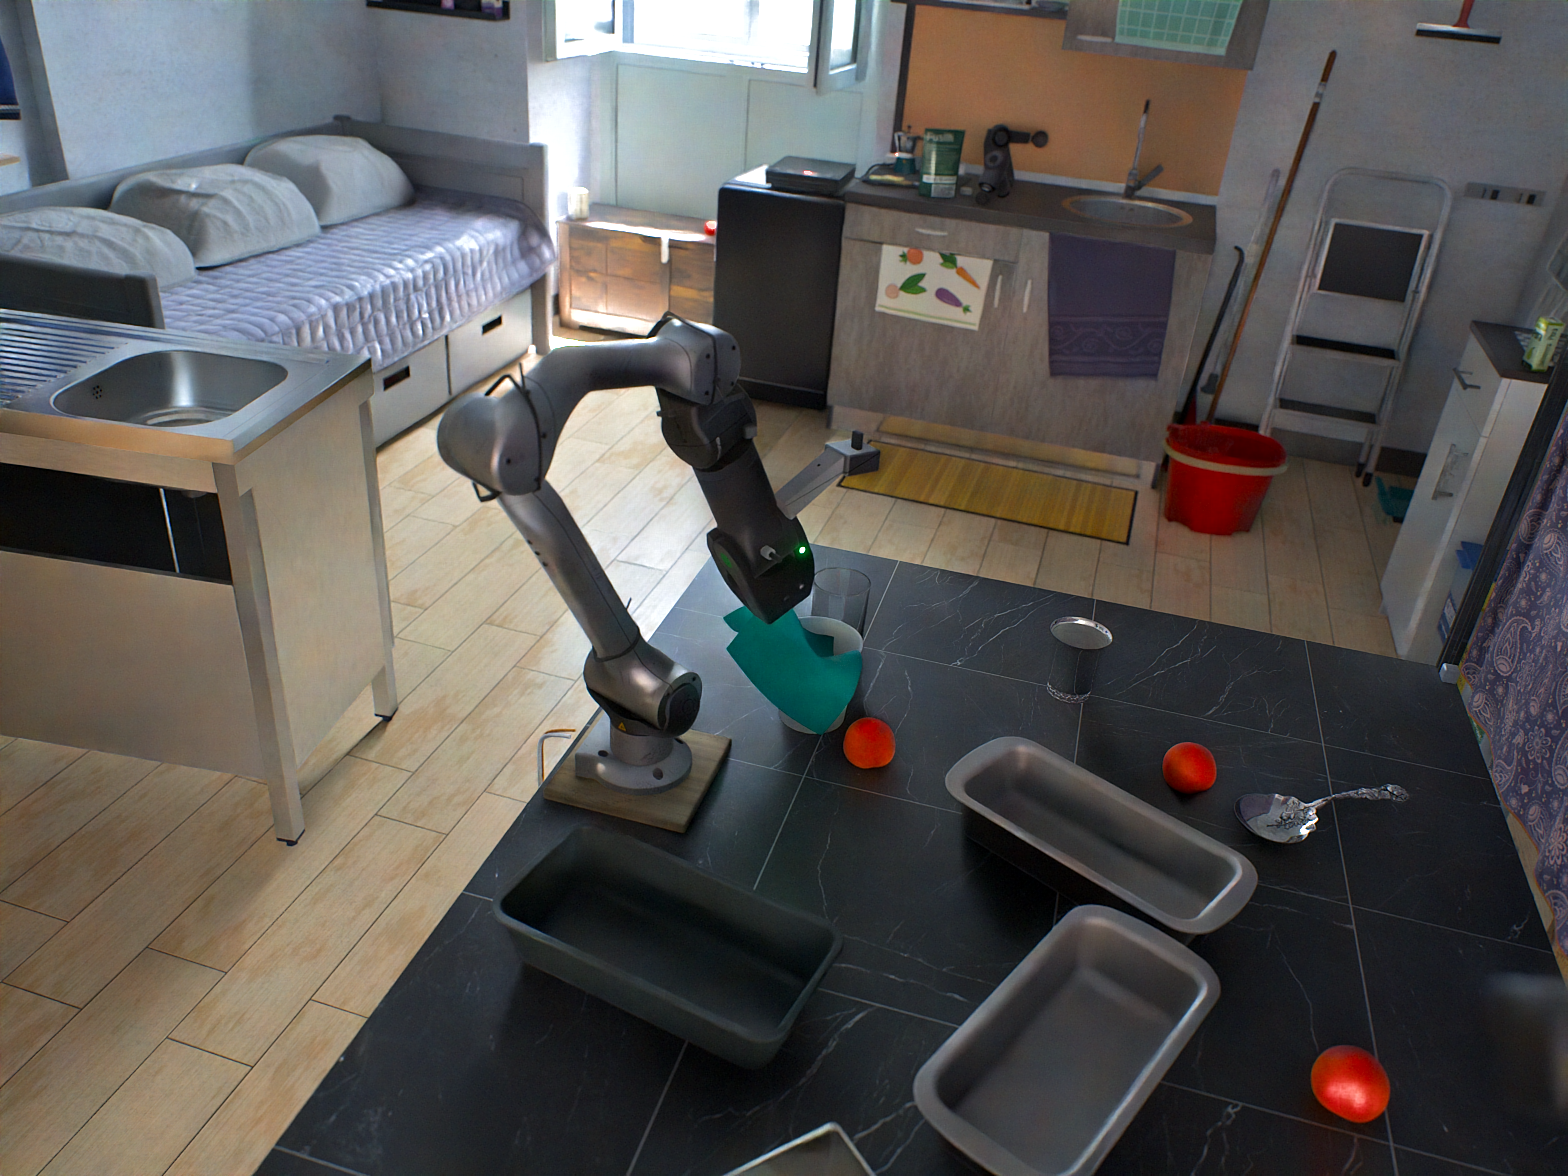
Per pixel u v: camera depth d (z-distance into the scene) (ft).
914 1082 2.985
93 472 6.828
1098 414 13.833
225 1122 6.285
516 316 15.651
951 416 14.353
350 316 12.375
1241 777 4.484
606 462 13.650
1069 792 4.131
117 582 7.176
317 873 7.858
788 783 4.263
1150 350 13.334
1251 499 12.913
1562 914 3.883
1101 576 12.164
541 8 15.833
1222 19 12.439
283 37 14.656
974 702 4.779
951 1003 3.465
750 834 4.020
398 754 8.956
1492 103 13.023
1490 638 5.032
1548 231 13.308
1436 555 10.244
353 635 8.375
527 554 11.696
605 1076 3.171
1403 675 5.189
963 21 14.116
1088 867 3.994
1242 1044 3.415
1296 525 13.542
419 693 9.627
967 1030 3.130
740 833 4.020
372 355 12.800
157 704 7.588
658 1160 2.975
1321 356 14.680
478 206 15.615
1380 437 14.358
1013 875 3.942
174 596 7.158
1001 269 13.412
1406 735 4.800
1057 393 13.860
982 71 14.299
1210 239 12.670
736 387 3.786
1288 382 14.927
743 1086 3.176
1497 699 4.792
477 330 14.778
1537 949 3.825
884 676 4.891
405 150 15.675
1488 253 13.673
